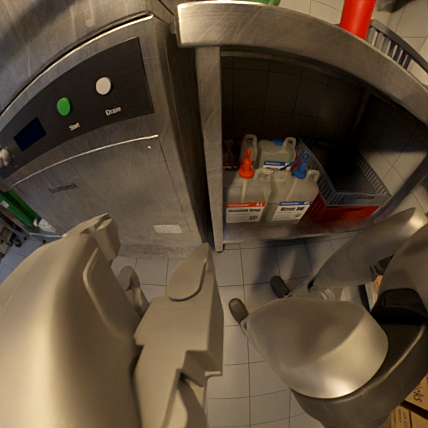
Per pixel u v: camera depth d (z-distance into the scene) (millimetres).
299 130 895
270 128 902
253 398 362
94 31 58
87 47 70
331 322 81
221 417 297
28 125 112
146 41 90
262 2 84
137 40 85
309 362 58
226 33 110
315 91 647
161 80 136
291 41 109
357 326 59
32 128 120
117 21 59
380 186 649
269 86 668
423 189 324
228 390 400
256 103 764
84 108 137
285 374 68
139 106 158
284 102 742
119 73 114
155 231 442
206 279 58
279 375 76
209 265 76
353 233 834
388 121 459
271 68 576
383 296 75
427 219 89
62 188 260
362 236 205
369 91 481
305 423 208
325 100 681
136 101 151
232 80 651
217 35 112
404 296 51
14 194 569
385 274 91
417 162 337
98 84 115
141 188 289
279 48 123
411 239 79
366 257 184
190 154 340
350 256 224
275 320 134
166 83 149
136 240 498
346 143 801
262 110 800
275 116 827
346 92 592
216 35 112
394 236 129
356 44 78
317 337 75
